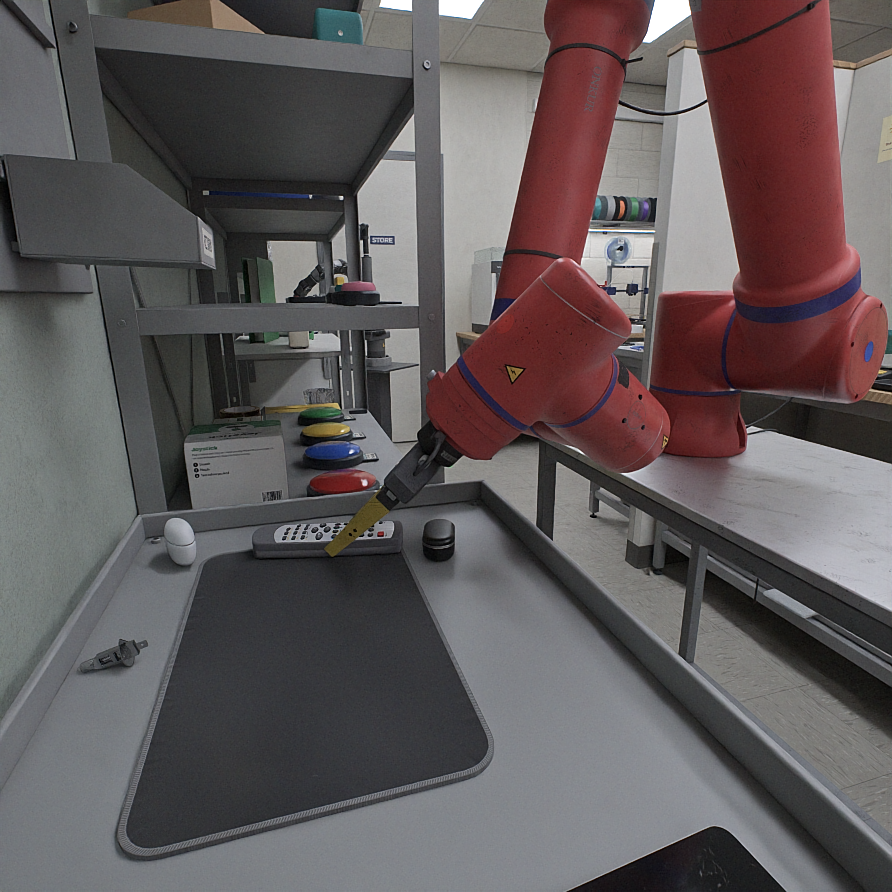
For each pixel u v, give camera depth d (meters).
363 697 0.396
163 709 0.386
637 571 2.318
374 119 0.976
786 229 0.705
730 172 0.705
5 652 0.403
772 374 0.846
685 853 0.278
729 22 0.592
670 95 1.912
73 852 0.290
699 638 1.863
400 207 3.937
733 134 0.667
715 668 1.713
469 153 3.986
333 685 0.408
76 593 0.535
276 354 1.618
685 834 0.297
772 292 0.765
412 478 0.527
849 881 0.272
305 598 0.527
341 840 0.295
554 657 0.443
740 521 0.693
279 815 0.306
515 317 0.497
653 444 0.599
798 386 0.829
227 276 2.284
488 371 0.502
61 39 0.605
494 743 0.358
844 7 3.106
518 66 3.862
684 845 0.282
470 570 0.585
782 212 0.693
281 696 0.397
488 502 0.753
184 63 0.736
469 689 0.403
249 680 0.414
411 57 0.708
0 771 0.326
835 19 3.252
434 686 0.406
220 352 1.554
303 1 1.235
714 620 1.965
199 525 0.684
